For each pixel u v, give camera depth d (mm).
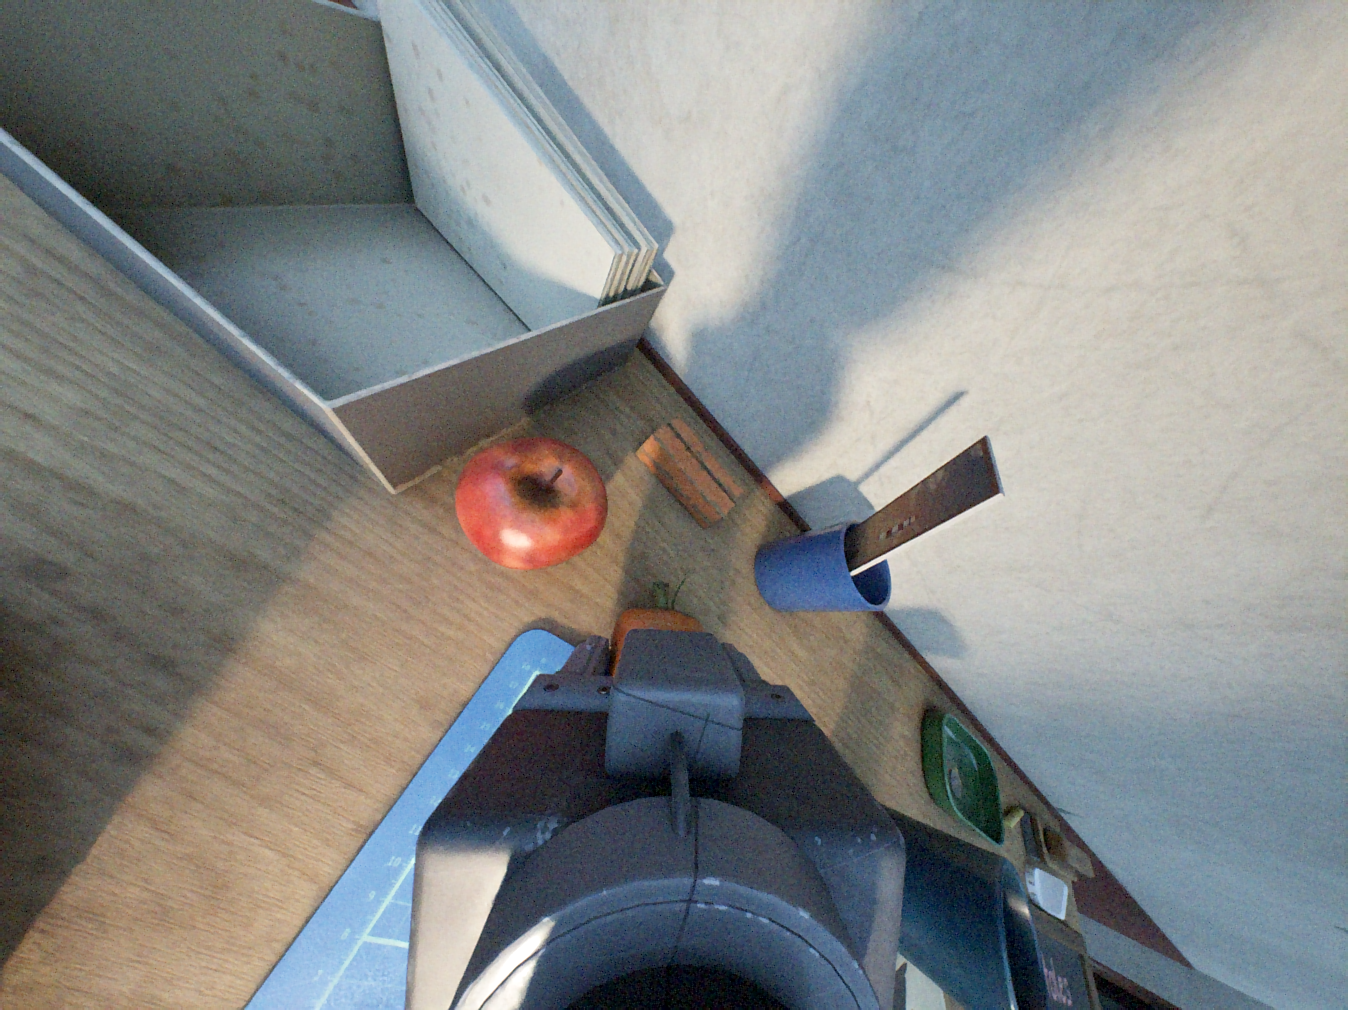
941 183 141
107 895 87
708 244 202
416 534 150
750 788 63
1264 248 116
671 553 233
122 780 93
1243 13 93
